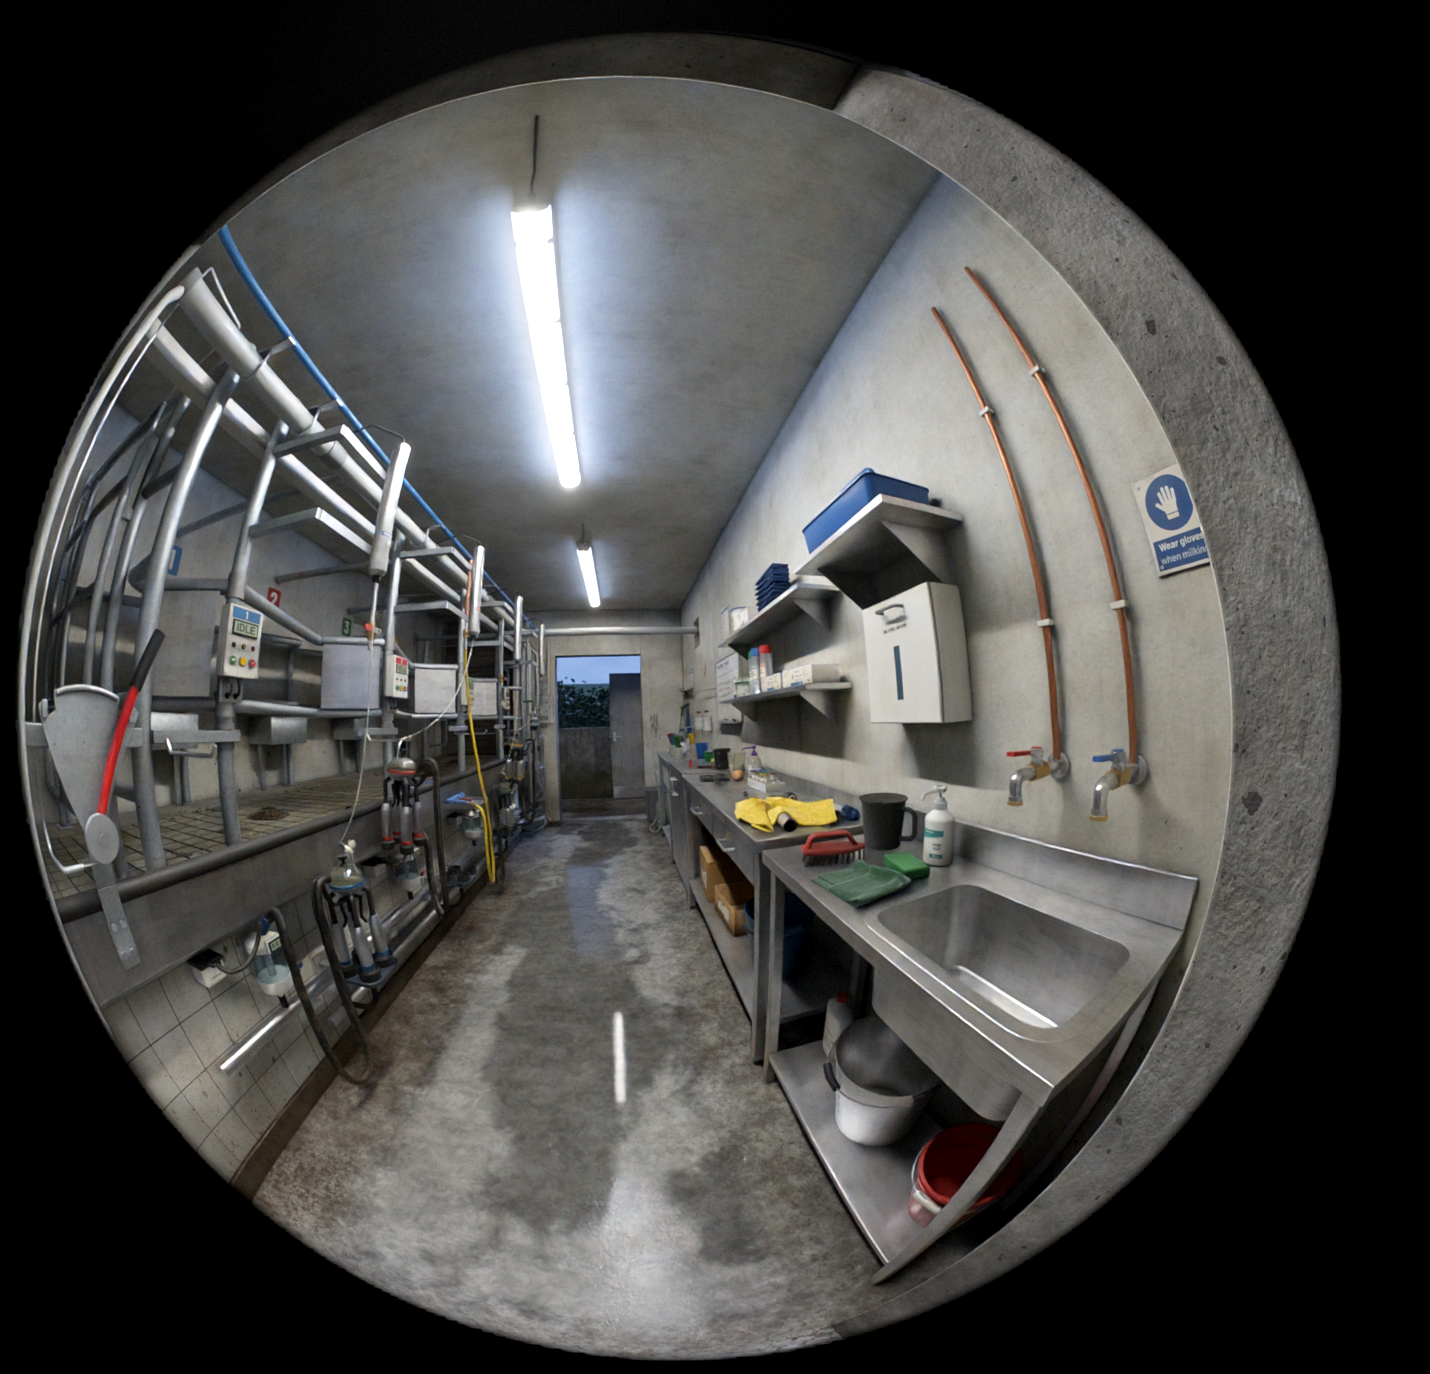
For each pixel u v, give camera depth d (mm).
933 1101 634
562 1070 974
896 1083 670
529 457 1794
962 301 523
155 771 849
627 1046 1120
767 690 1688
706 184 517
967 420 654
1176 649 303
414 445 1506
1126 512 354
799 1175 536
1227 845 59
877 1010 529
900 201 459
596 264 786
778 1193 487
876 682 982
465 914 2083
